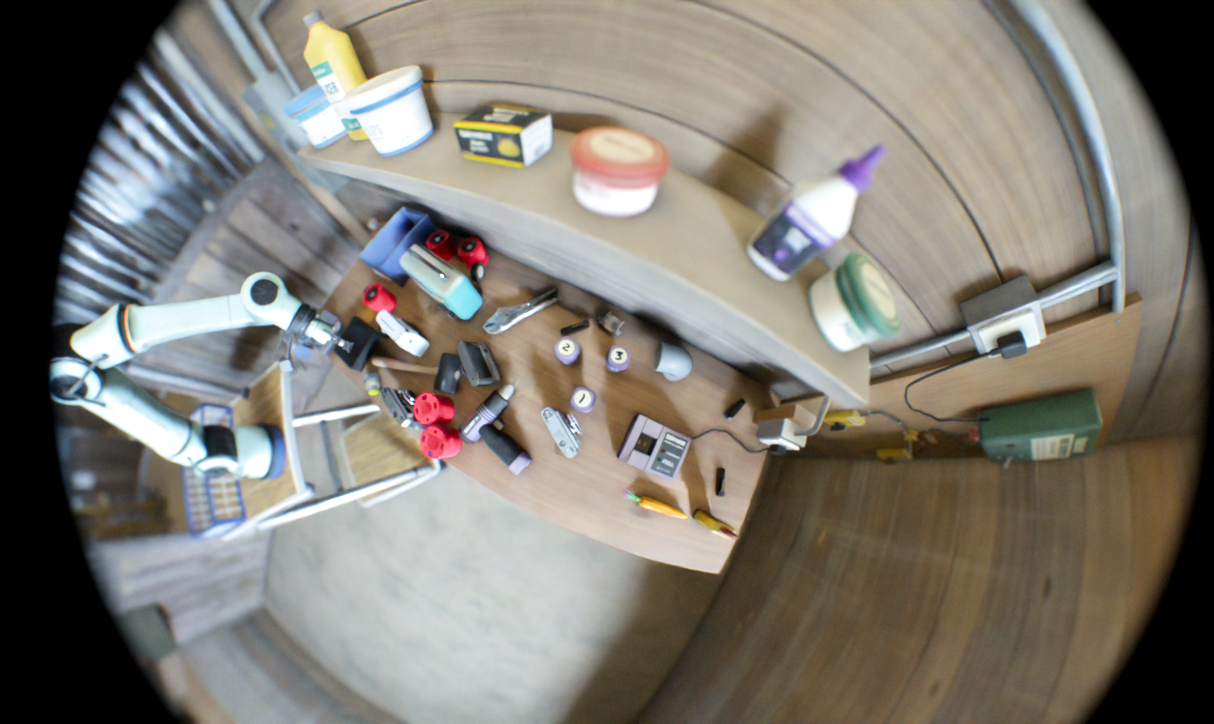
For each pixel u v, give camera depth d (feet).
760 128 0.610
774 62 0.382
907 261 0.680
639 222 0.763
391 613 2.443
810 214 0.541
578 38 0.469
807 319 0.807
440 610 2.849
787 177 0.730
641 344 2.275
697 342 2.310
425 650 2.333
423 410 1.491
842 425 1.959
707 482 2.033
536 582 3.585
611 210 0.719
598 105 0.739
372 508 3.151
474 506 3.802
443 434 1.479
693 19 0.341
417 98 0.544
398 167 0.662
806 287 0.862
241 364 1.400
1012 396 0.562
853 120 0.411
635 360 2.221
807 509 3.525
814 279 0.895
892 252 0.702
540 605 3.426
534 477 1.779
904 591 1.256
